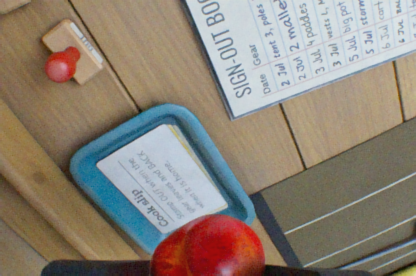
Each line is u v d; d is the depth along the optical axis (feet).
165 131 1.298
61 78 0.952
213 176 1.450
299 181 1.502
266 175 1.483
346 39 1.145
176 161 1.374
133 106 1.273
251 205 1.438
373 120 1.370
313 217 1.632
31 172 1.201
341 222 1.669
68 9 1.063
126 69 1.191
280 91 1.242
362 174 1.510
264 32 1.115
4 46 1.106
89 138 1.328
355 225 1.691
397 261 1.908
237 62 1.169
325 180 1.511
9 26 1.072
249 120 1.334
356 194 1.574
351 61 1.193
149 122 1.252
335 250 1.786
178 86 1.240
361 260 1.817
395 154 1.463
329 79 1.228
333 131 1.386
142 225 1.526
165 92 1.249
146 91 1.241
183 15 1.106
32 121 1.270
